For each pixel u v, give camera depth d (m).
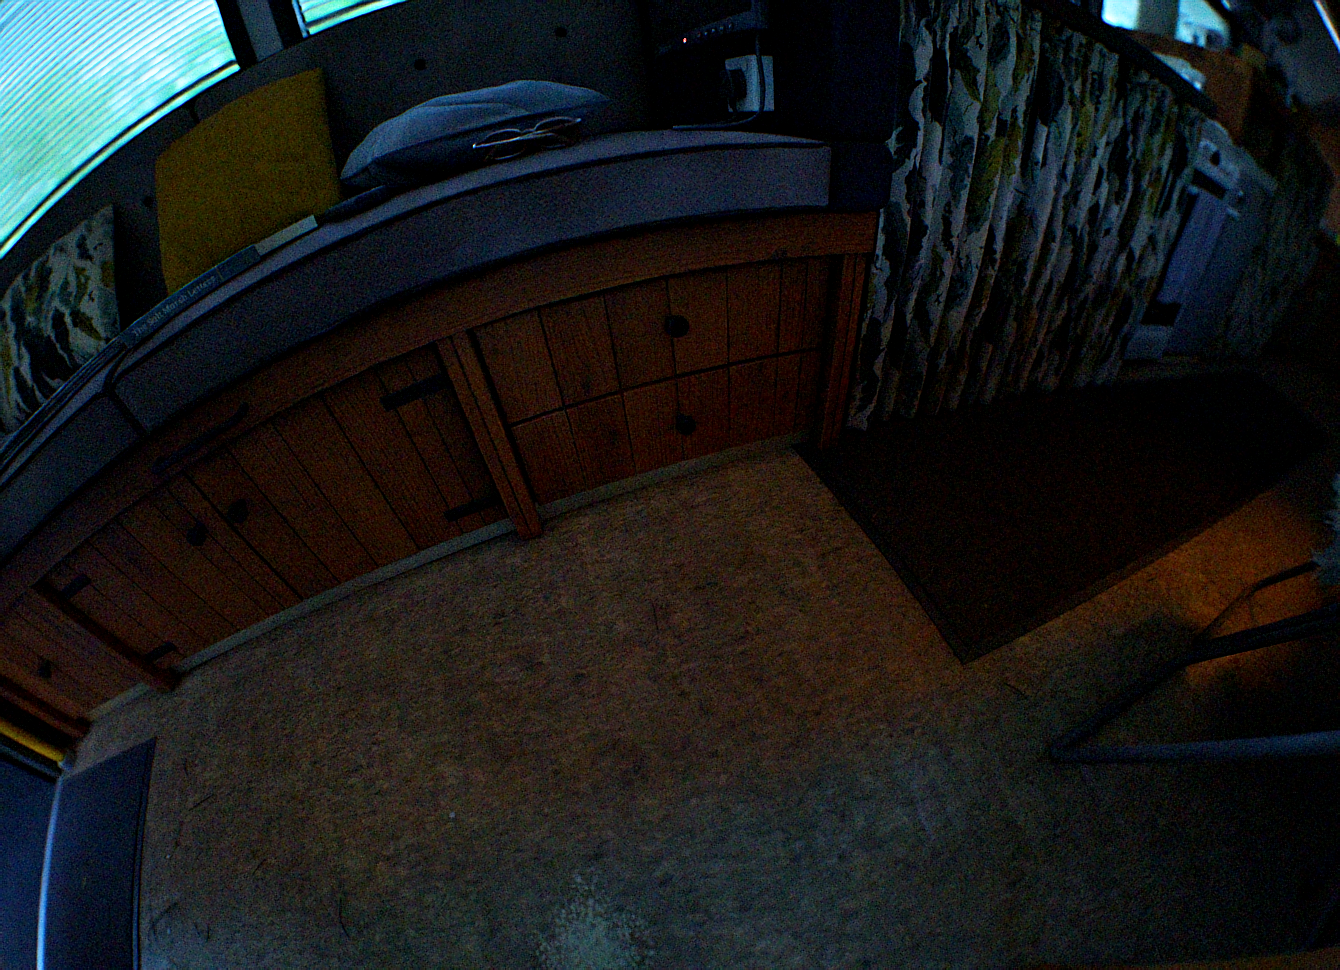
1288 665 0.506
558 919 0.522
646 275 0.528
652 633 0.723
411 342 0.501
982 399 0.932
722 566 0.775
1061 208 0.542
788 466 0.890
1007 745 0.561
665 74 0.609
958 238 0.584
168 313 0.341
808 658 0.671
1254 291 0.852
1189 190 0.482
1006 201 0.529
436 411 0.621
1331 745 0.155
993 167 0.474
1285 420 0.934
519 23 0.492
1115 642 0.609
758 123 0.497
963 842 0.507
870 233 0.534
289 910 0.540
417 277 0.411
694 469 0.901
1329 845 0.323
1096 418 0.920
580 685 0.690
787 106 0.427
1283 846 0.363
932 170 0.488
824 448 0.891
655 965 0.485
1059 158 0.453
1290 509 0.703
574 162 0.367
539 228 0.413
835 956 0.465
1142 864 0.434
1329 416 0.988
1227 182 0.459
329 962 0.500
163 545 0.573
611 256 0.496
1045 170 0.486
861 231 0.530
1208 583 0.634
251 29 0.323
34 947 0.460
